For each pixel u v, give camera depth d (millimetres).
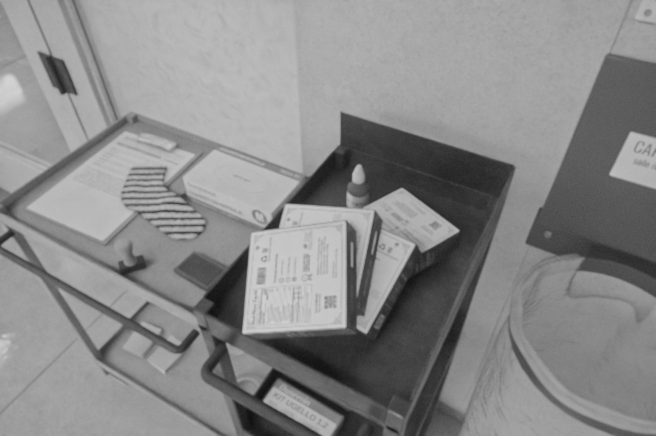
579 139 758
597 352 1053
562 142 797
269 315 594
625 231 807
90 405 1567
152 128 1253
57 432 1510
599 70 691
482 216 820
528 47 730
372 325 623
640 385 1052
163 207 1039
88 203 1061
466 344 1264
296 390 972
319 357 647
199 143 1208
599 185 784
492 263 1041
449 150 786
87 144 1187
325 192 863
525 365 735
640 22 642
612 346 1021
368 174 895
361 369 635
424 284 726
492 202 792
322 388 612
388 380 624
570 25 684
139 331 877
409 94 881
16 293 1867
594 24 669
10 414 1550
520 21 713
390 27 818
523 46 733
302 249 611
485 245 741
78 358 1680
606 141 740
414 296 711
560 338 1082
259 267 624
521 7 700
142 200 1057
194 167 1043
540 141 814
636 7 633
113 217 1031
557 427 1297
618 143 733
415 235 725
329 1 843
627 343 996
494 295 1099
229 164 1049
